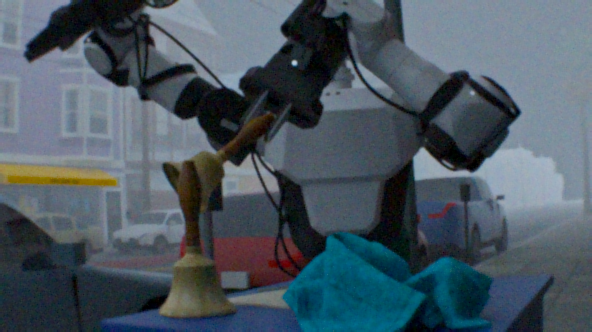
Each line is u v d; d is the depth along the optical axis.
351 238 0.588
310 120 0.928
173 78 1.255
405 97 0.962
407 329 0.536
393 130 1.145
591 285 7.415
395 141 1.145
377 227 1.173
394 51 0.963
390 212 1.177
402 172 1.185
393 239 1.196
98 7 1.003
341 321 0.556
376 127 1.147
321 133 1.156
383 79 0.983
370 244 0.588
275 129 0.890
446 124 0.932
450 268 0.539
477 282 0.548
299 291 0.590
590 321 5.236
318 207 1.171
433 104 0.929
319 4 0.887
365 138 1.150
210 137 1.259
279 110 0.917
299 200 1.183
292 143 1.161
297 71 0.929
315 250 1.201
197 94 1.246
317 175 1.159
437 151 0.944
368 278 0.524
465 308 0.531
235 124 1.217
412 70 0.946
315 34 0.862
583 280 7.960
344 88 1.215
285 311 0.679
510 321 0.527
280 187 1.215
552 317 5.673
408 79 0.947
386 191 1.169
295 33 0.872
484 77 0.972
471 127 0.931
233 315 0.664
